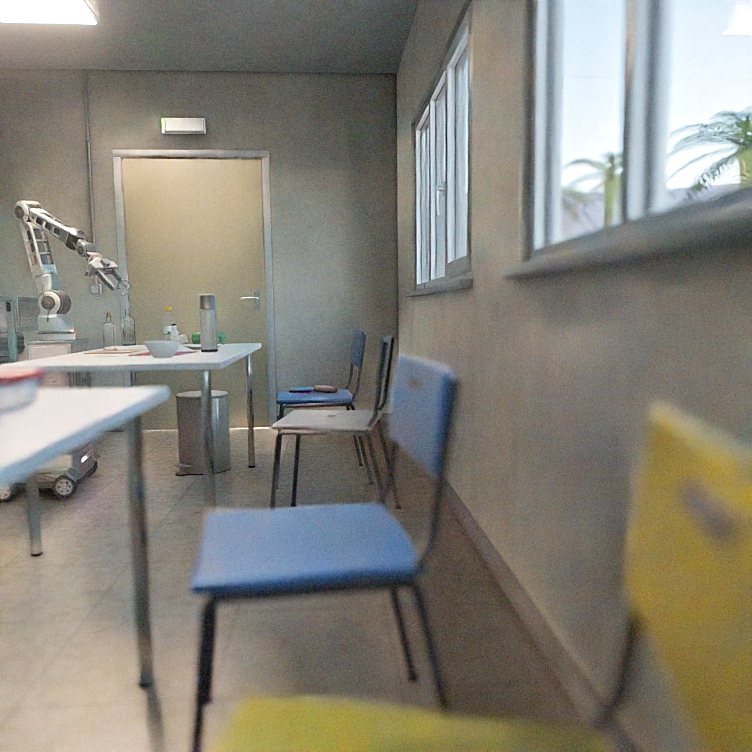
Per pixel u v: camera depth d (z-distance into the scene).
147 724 1.469
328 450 4.355
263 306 5.118
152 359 2.611
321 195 5.057
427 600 2.081
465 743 0.684
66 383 3.260
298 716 0.733
